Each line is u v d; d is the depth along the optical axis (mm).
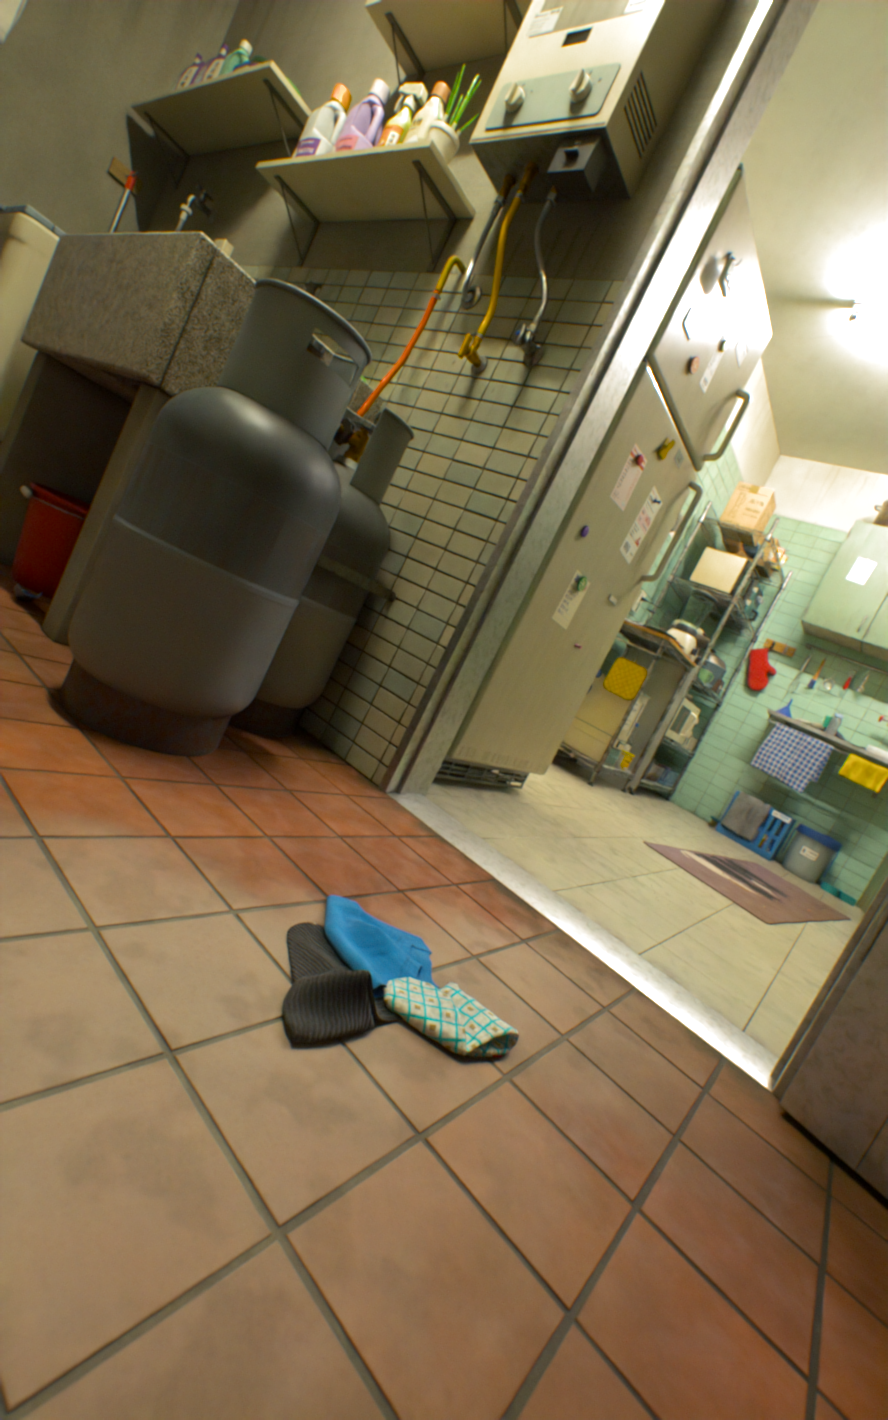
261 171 1815
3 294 1646
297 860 883
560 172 1235
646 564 1990
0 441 1767
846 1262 625
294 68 2193
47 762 811
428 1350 370
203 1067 483
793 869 3793
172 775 953
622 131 1212
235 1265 366
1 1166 356
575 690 2002
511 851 1425
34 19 2160
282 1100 489
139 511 929
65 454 1712
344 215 1827
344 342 978
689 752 4474
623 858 1923
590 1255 488
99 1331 309
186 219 2451
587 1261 482
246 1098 475
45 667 1129
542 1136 589
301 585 1076
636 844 2252
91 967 524
